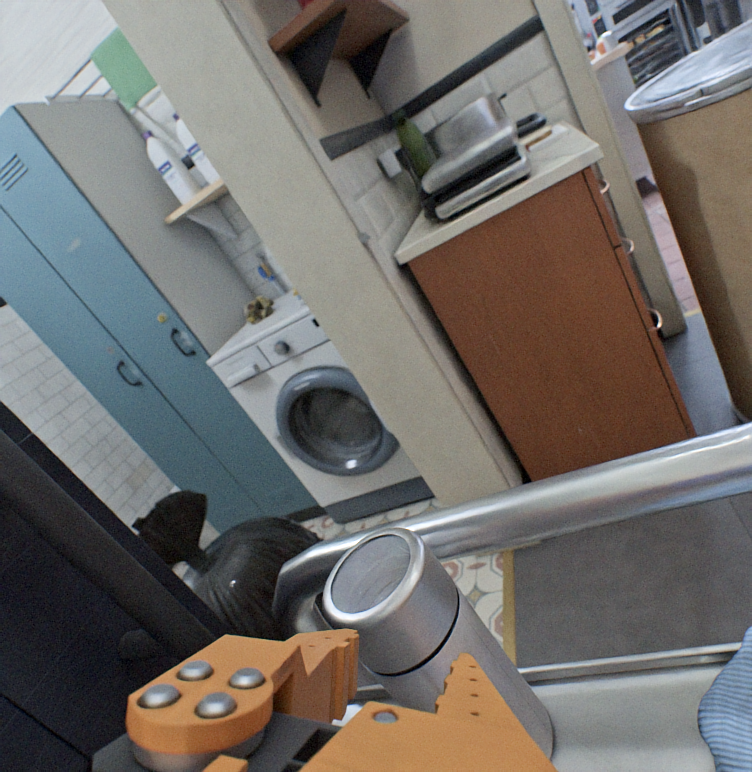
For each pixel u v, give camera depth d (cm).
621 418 131.4
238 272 217.2
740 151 94.5
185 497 111.1
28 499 24.9
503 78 161.4
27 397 224.2
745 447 18.0
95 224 164.6
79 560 26.2
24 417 220.2
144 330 182.8
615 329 119.7
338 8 104.6
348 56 151.8
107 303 180.0
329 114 123.0
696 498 18.9
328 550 26.2
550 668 25.3
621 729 22.3
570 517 20.7
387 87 169.6
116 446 252.3
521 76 160.2
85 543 26.3
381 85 169.7
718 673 21.4
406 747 7.4
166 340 183.0
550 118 164.4
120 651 31.2
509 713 10.1
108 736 29.2
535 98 162.5
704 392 157.5
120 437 255.9
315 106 116.5
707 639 101.3
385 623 17.9
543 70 158.4
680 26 589.9
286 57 112.1
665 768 20.4
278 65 106.2
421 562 19.1
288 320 159.4
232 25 93.7
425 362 120.9
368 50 155.6
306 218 108.8
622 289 114.7
